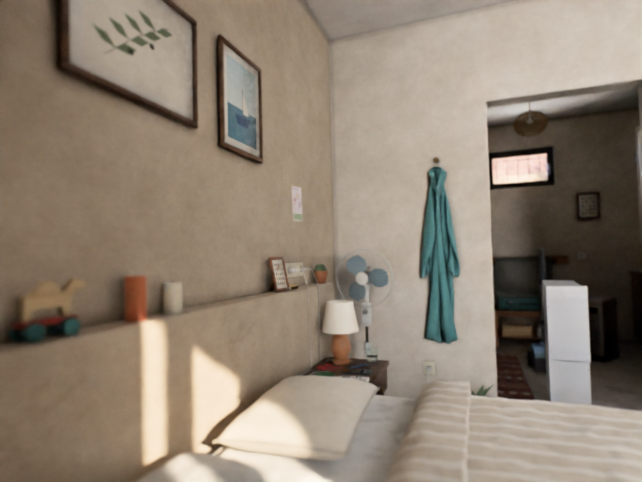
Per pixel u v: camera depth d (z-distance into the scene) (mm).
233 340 1599
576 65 2629
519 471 1101
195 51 1583
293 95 2536
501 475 1086
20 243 977
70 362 956
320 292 2515
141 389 1154
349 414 1346
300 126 2623
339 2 2728
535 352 3768
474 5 2800
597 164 5059
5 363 825
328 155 3121
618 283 4959
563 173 5185
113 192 1236
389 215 3031
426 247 2873
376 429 1477
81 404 979
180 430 1298
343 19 2925
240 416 1342
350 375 2149
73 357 964
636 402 3005
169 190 1465
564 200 5176
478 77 2834
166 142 1459
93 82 1158
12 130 969
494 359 2764
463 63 2870
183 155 1543
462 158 2860
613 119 5010
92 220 1164
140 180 1338
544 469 1120
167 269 1441
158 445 1208
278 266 2126
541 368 3725
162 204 1429
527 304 4727
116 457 1067
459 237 2856
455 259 2844
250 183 2004
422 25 2974
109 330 1067
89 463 993
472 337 2814
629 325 4912
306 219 2663
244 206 1944
